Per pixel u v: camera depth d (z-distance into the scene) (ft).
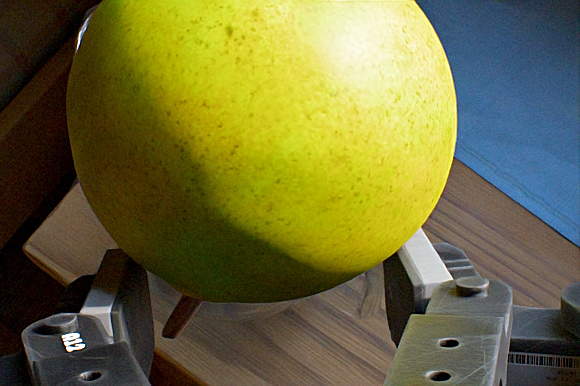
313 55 0.465
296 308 1.665
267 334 1.650
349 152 0.469
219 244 0.481
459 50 1.838
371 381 1.607
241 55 0.461
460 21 1.863
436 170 0.516
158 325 1.669
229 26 0.465
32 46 3.073
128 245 0.527
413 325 0.398
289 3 0.473
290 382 1.615
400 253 0.547
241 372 1.627
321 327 1.649
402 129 0.485
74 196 1.776
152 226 0.489
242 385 1.618
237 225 0.473
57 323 0.463
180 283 0.532
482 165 1.744
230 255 0.486
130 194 0.485
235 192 0.465
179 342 1.654
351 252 0.498
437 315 0.408
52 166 3.382
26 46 3.057
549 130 1.763
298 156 0.461
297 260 0.489
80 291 0.567
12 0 3.035
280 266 0.491
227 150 0.459
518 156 1.747
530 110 1.781
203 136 0.460
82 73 0.510
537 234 1.690
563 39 1.834
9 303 4.035
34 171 3.296
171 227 0.483
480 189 1.730
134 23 0.484
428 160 0.504
